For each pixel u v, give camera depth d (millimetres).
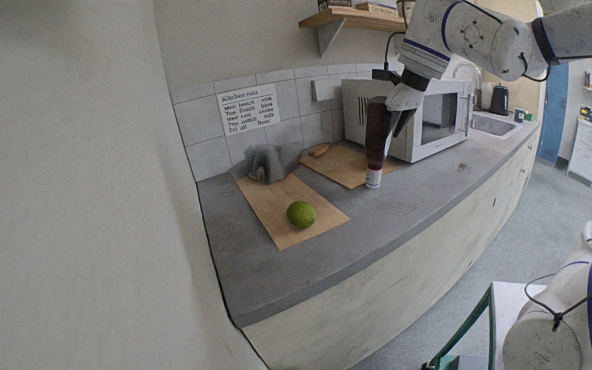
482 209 771
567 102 1653
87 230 61
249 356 320
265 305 335
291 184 680
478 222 808
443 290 959
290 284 367
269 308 341
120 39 146
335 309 484
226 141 794
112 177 99
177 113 682
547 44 161
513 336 178
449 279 923
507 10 910
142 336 68
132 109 169
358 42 867
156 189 192
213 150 785
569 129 1756
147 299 90
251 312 327
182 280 169
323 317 476
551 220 1269
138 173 149
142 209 135
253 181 734
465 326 526
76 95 69
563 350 85
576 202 1288
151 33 397
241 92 749
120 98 137
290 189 654
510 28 158
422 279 690
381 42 913
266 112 816
